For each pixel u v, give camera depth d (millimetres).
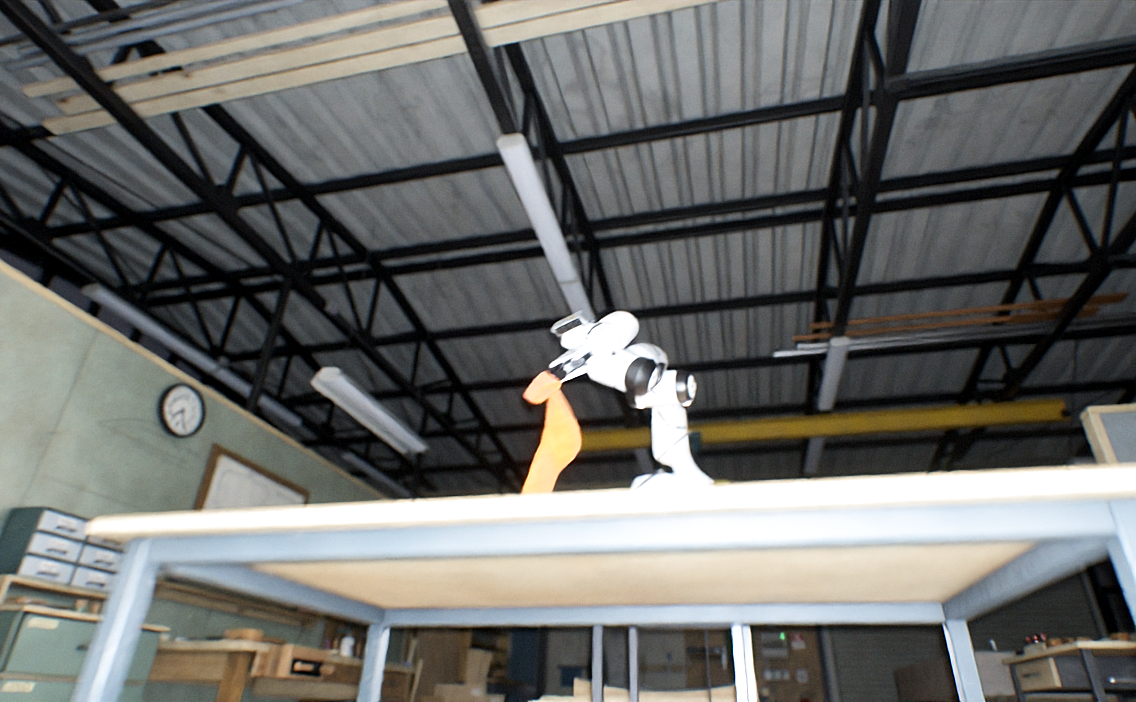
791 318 6518
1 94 4185
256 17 3744
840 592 1353
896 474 9046
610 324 1549
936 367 7057
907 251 5709
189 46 3921
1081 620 7960
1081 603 8034
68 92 4220
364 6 3603
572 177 5013
